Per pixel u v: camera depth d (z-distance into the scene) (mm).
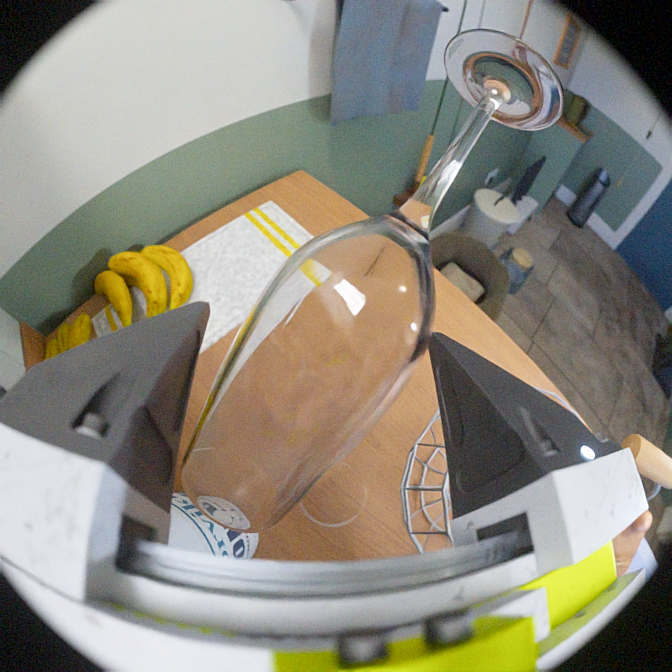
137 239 471
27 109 161
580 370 1384
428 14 349
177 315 78
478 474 66
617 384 1342
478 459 68
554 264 1747
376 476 337
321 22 343
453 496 73
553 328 1504
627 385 1337
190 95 337
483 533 58
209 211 551
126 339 61
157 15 189
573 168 1867
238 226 505
